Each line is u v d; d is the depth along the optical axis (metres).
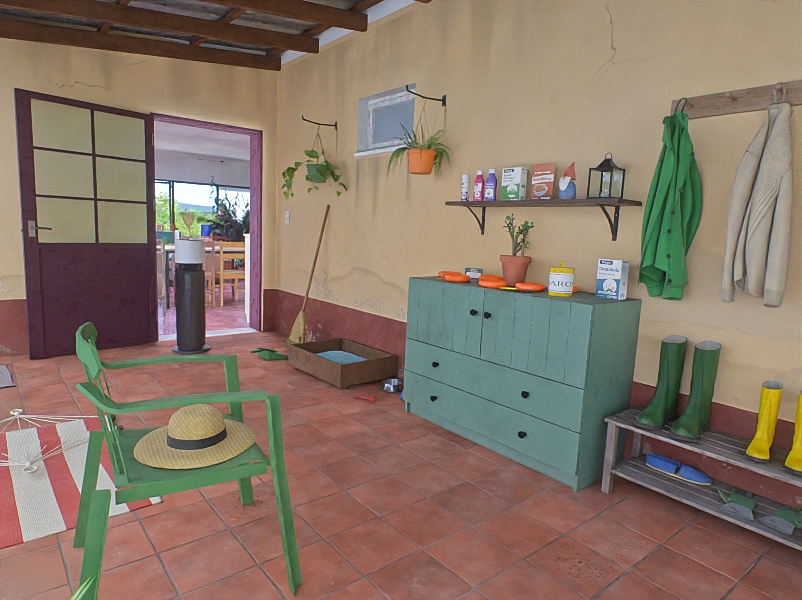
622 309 2.347
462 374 2.790
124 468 1.388
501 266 3.104
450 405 2.876
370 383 3.798
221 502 2.098
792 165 1.980
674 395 2.266
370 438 2.801
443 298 2.872
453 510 2.115
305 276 4.965
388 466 2.481
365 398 3.411
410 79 3.643
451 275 2.916
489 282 2.674
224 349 4.608
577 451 2.271
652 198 2.228
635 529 2.035
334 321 4.581
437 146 3.372
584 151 2.645
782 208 1.887
